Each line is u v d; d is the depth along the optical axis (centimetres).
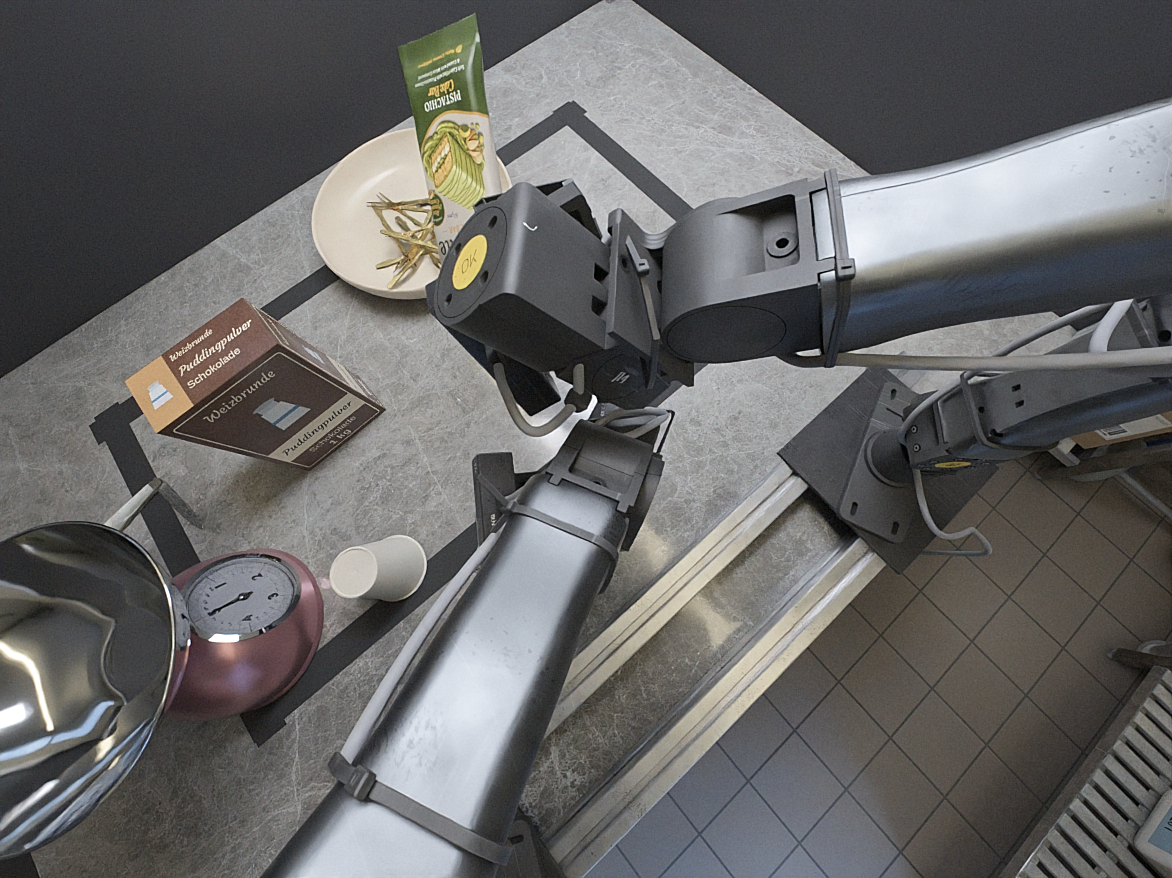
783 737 121.9
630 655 44.9
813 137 68.7
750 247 17.2
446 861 10.7
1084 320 56.4
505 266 16.3
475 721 13.3
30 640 36.0
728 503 52.9
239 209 65.7
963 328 58.5
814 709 123.6
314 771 46.2
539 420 56.7
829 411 51.0
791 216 17.1
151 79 49.5
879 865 112.9
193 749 47.1
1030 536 135.0
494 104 72.7
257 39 52.9
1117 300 14.0
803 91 65.9
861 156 65.5
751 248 17.2
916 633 128.3
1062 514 136.5
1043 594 130.2
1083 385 24.3
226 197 63.4
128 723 35.1
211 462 56.4
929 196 14.3
